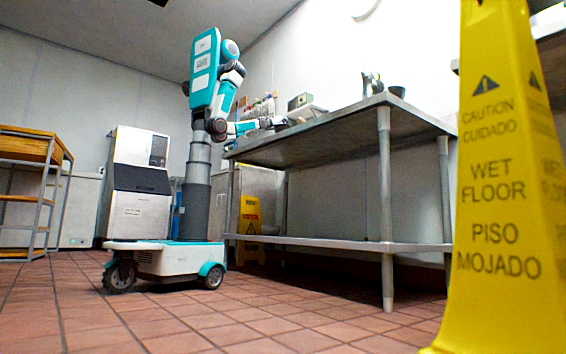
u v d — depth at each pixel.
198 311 1.075
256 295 1.383
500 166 0.625
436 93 1.807
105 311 1.030
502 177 0.618
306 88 2.812
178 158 4.794
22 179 3.083
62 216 3.144
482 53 0.701
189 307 1.125
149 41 3.845
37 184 3.151
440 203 1.697
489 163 0.645
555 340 0.494
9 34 3.690
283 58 3.195
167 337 0.807
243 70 1.706
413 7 2.019
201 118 1.807
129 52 4.108
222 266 1.541
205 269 1.443
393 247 1.198
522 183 0.584
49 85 3.874
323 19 2.758
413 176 1.849
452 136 1.684
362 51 2.321
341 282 1.866
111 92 4.310
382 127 1.293
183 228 1.570
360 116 1.435
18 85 3.684
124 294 1.298
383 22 2.203
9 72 3.647
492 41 0.685
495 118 0.651
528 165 0.582
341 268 2.182
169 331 0.855
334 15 2.645
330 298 1.383
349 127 1.687
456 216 0.688
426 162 1.796
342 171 2.313
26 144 2.307
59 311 1.018
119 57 4.240
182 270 1.388
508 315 0.559
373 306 1.259
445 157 1.623
